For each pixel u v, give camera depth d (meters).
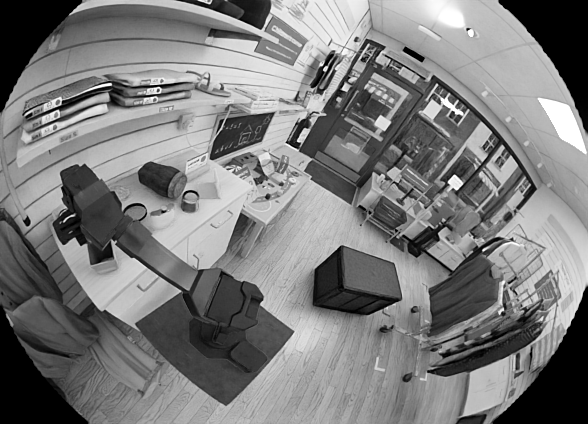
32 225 0.277
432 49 1.495
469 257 1.254
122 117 0.316
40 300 0.162
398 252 2.532
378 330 1.478
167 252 0.257
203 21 0.363
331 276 1.441
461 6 0.357
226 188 0.916
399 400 0.911
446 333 0.889
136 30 0.278
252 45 0.782
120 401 0.361
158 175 0.637
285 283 1.538
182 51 0.509
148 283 0.576
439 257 2.772
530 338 0.329
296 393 0.874
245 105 0.939
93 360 0.471
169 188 0.656
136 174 0.729
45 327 0.154
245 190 0.962
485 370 0.931
